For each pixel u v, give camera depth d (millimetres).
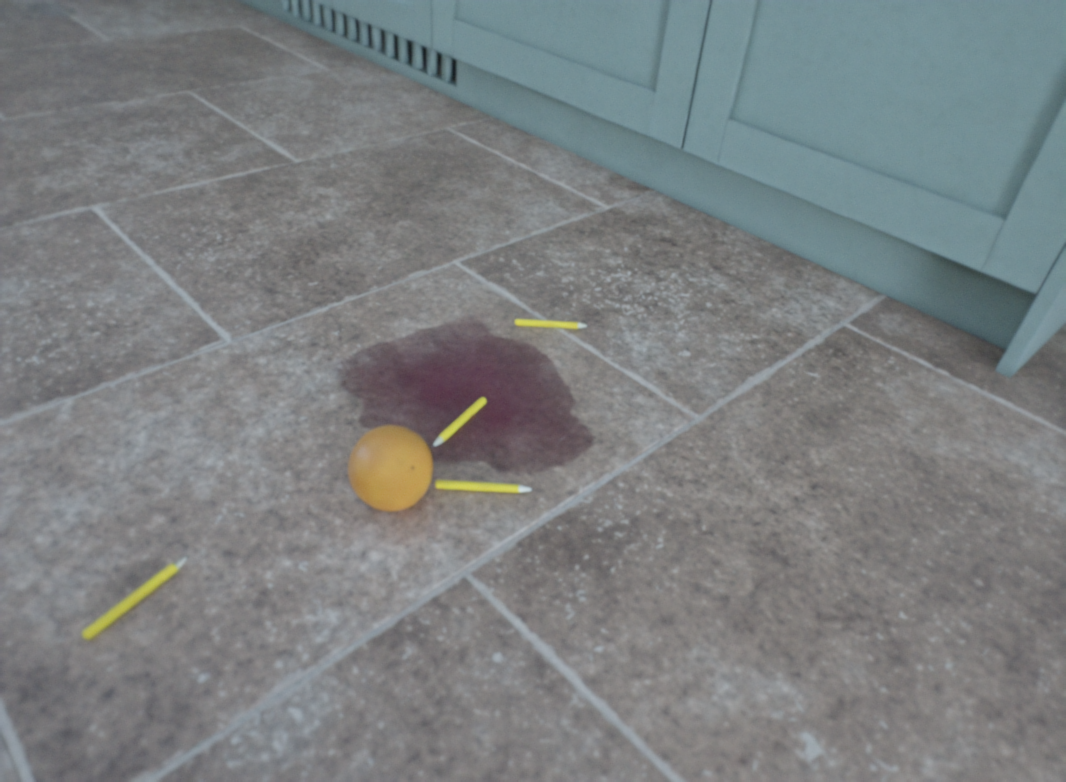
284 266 944
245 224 1023
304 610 559
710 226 1135
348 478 667
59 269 898
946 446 769
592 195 1190
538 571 604
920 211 877
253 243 984
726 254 1067
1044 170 771
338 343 825
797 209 1054
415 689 517
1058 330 973
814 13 884
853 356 886
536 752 489
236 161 1184
